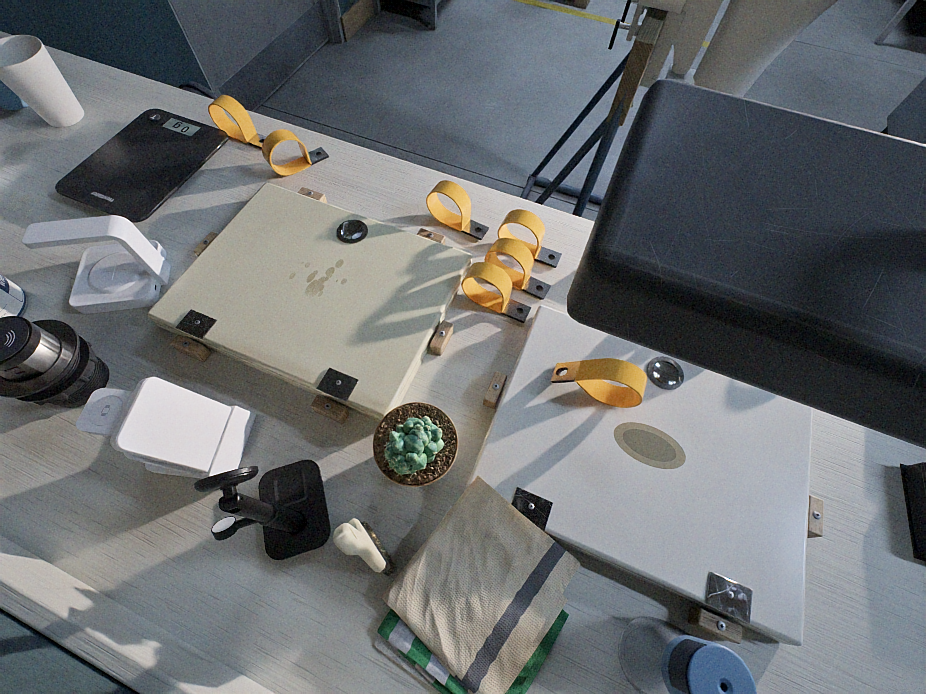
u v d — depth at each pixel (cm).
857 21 266.6
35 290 59.1
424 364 55.3
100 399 41.9
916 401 16.1
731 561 42.8
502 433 48.3
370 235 61.1
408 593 42.0
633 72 100.8
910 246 17.5
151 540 45.2
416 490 48.1
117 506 46.6
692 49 106.3
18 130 73.9
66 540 45.0
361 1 242.6
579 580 44.4
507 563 43.4
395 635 40.7
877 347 15.4
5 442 49.5
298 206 63.3
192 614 42.2
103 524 45.8
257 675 40.1
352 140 205.5
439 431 41.3
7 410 51.2
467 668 39.5
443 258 59.5
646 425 49.0
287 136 65.7
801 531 44.2
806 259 17.0
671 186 18.8
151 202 64.6
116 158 68.8
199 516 46.4
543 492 45.4
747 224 17.8
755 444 48.3
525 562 43.2
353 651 41.2
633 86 103.2
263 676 40.1
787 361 17.0
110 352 55.0
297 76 227.8
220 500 31.4
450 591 42.5
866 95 231.4
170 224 65.0
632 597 43.8
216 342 52.7
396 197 68.7
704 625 40.9
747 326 16.5
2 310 54.6
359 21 247.3
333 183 69.8
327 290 56.6
